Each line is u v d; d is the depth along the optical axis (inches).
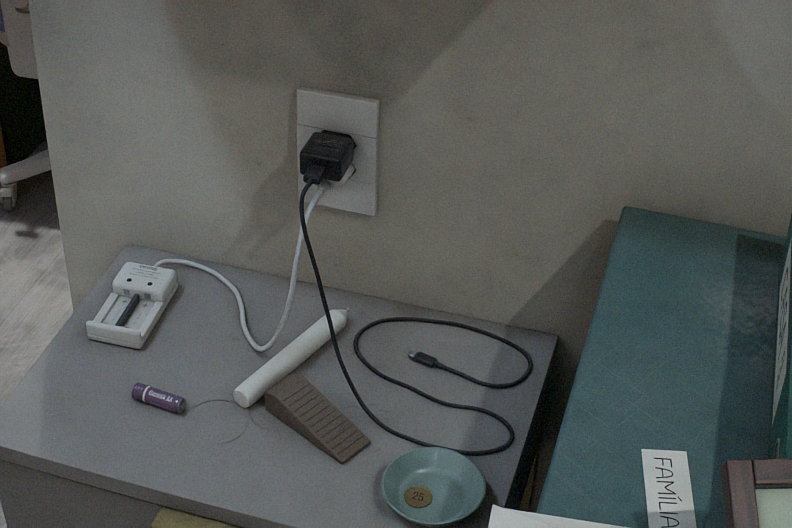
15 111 113.93
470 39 41.79
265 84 45.15
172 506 41.15
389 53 42.98
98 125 48.45
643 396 35.44
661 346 37.17
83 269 53.20
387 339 47.27
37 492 43.24
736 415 34.91
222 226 49.56
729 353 37.00
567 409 35.00
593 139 42.61
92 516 43.06
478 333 47.70
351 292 49.40
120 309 47.53
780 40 38.61
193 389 44.76
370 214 46.67
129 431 42.98
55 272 104.15
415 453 41.69
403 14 41.96
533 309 47.49
